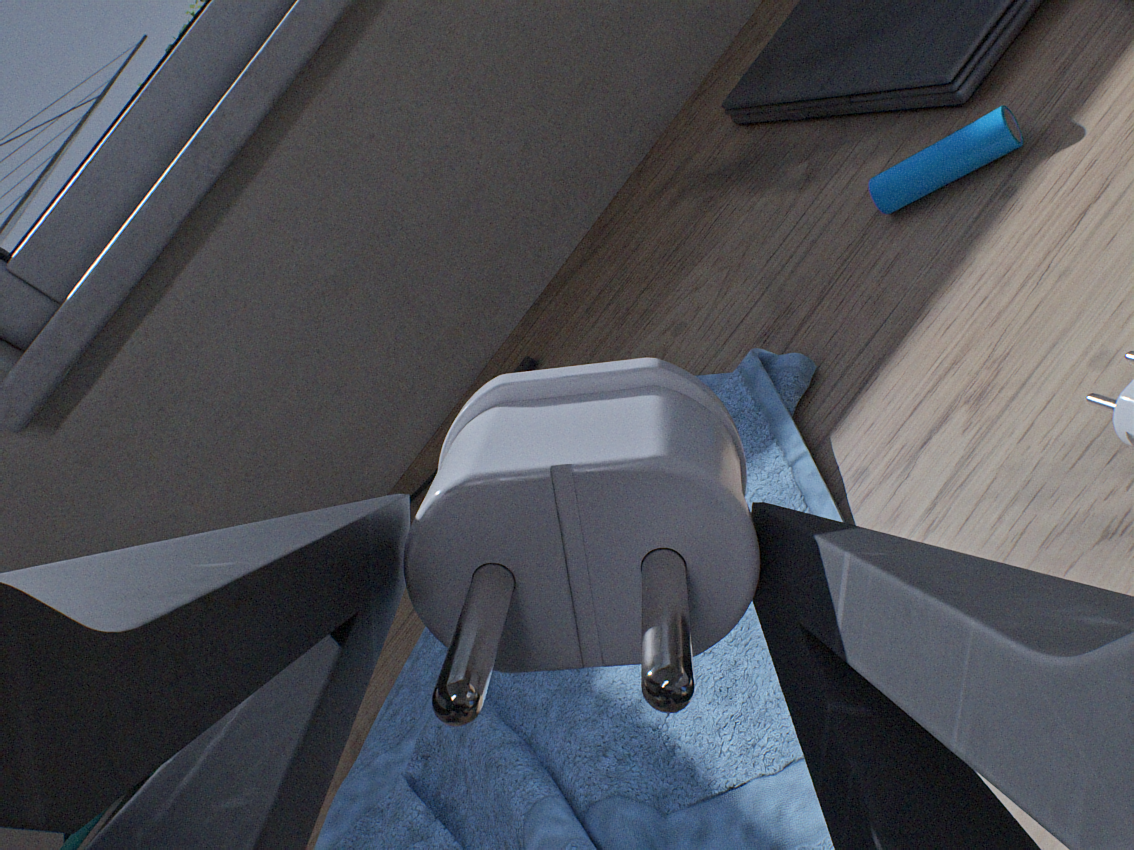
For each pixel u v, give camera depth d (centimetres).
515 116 76.2
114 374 70.0
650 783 36.3
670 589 8.8
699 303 57.1
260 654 6.8
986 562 7.4
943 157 43.9
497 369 76.2
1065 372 33.9
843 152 54.7
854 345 43.6
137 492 72.9
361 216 73.7
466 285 78.5
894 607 6.8
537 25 74.9
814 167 56.2
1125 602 6.2
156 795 7.3
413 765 47.3
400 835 41.5
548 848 33.0
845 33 58.1
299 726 7.8
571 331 69.4
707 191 65.7
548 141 77.9
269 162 70.1
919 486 35.8
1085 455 31.3
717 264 58.3
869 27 56.1
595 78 77.9
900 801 7.3
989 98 47.0
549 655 10.2
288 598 7.2
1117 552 28.6
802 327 47.6
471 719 7.9
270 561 6.9
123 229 65.1
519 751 39.6
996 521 32.4
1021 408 34.4
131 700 5.2
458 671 8.0
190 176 65.6
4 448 68.6
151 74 74.5
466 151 75.5
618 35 77.7
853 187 51.7
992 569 7.1
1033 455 32.8
